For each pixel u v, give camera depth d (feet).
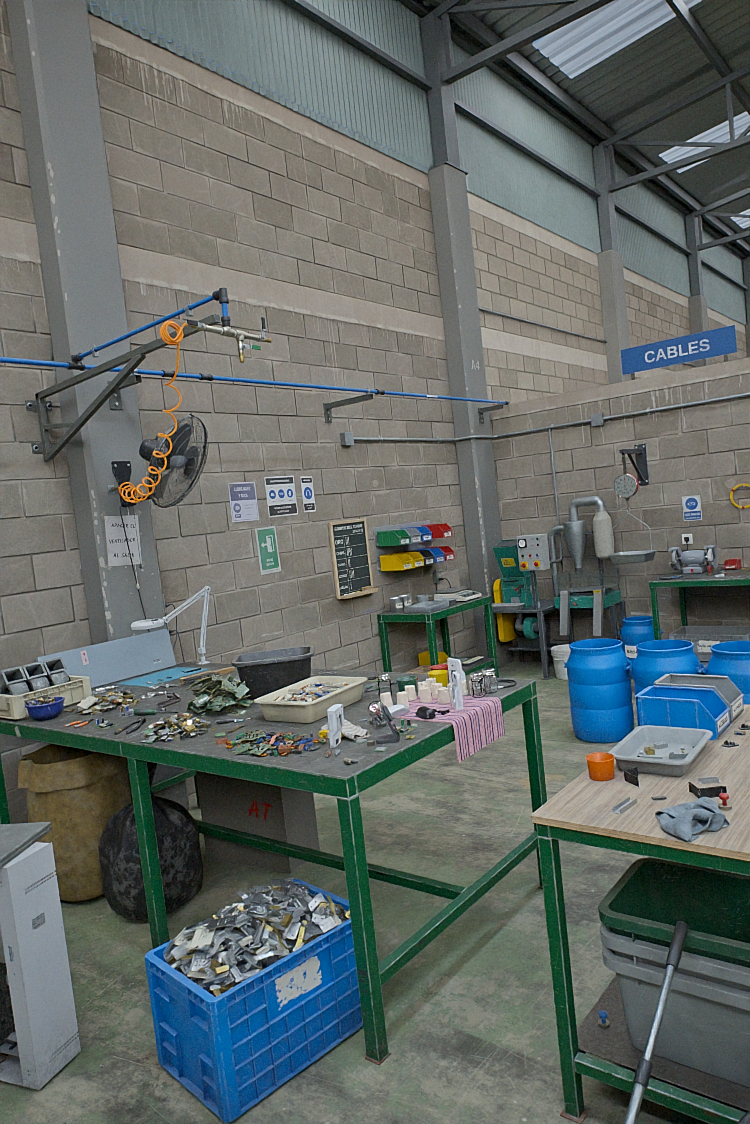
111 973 9.800
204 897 11.558
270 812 12.096
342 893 11.213
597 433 23.191
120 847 10.813
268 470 18.369
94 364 14.121
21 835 8.187
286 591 18.625
